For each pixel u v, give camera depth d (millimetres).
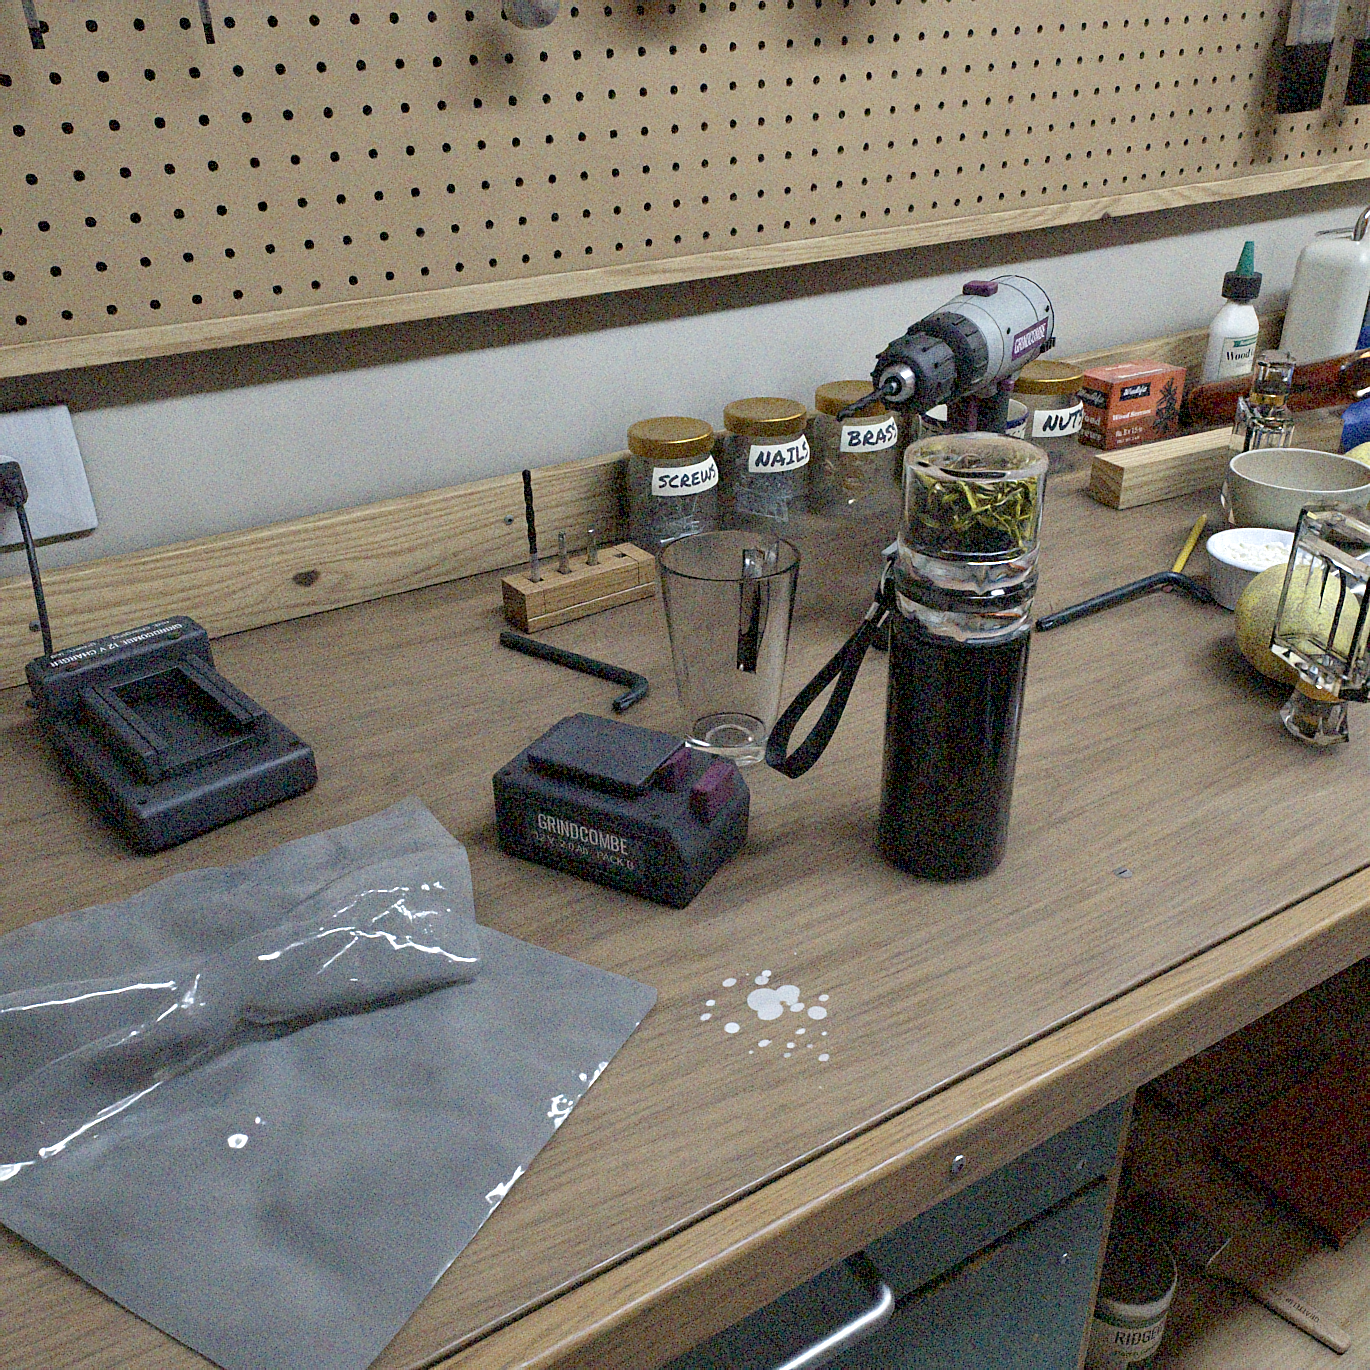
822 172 1007
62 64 723
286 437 897
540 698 817
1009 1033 544
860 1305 588
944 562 556
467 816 700
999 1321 671
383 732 784
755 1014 558
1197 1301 1205
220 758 701
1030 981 572
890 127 1024
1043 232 1189
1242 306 1247
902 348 710
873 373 722
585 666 843
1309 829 669
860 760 740
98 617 859
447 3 815
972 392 760
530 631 899
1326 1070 1428
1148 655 847
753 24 928
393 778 737
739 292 1043
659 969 585
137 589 865
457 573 987
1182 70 1162
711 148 949
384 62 809
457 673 851
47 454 817
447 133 846
